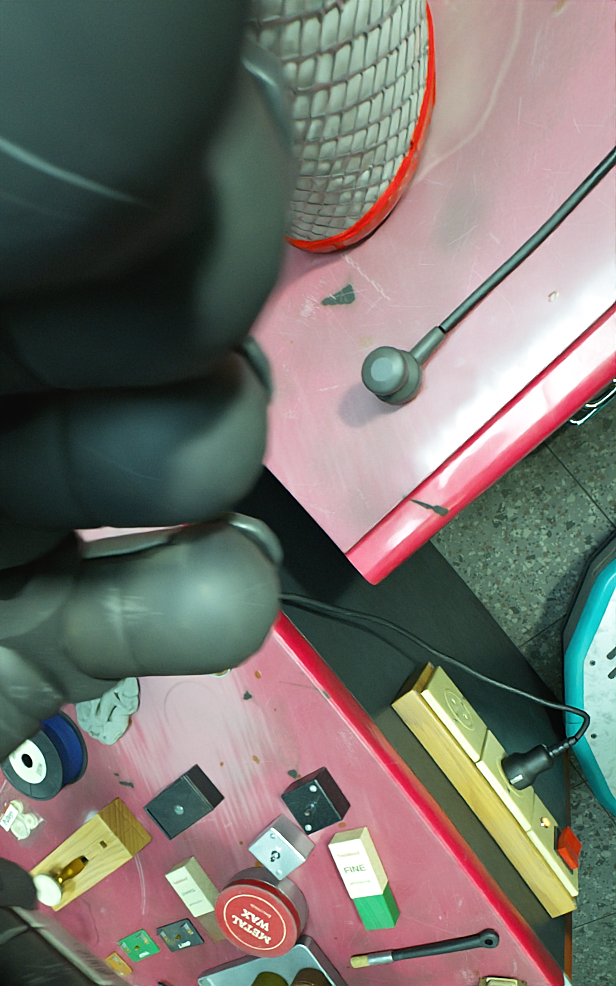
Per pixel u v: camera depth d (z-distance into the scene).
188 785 0.594
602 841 1.143
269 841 0.570
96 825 0.668
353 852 0.531
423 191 0.299
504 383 0.315
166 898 0.719
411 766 0.536
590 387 0.298
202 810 0.601
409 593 0.818
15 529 0.070
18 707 0.085
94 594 0.076
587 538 0.960
